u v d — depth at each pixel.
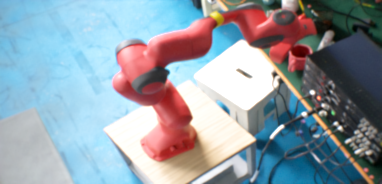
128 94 1.890
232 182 2.729
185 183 2.305
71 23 3.525
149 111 2.497
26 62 3.393
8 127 3.160
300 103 3.094
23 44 3.468
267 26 1.871
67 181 2.956
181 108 2.062
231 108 2.744
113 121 3.130
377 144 2.008
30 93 3.273
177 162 2.356
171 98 2.081
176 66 3.290
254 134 2.978
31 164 3.026
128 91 1.875
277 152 2.952
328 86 2.015
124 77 1.867
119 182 2.934
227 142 2.387
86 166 2.998
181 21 3.462
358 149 2.170
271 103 3.109
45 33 3.500
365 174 2.130
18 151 3.074
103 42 3.426
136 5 3.559
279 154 2.945
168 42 1.761
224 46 3.337
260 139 2.999
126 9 3.548
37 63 3.383
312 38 2.480
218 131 2.417
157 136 2.324
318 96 2.218
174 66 3.291
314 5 2.576
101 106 3.187
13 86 3.309
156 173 2.338
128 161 2.799
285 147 2.963
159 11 3.518
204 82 2.701
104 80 3.279
